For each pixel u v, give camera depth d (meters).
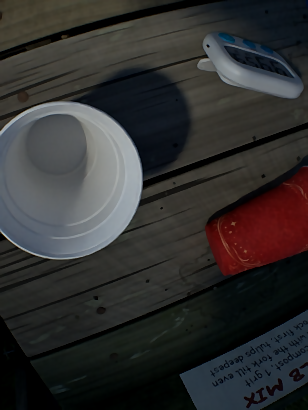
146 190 0.305
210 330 0.383
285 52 0.300
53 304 0.315
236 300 0.379
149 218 0.315
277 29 0.291
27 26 0.235
